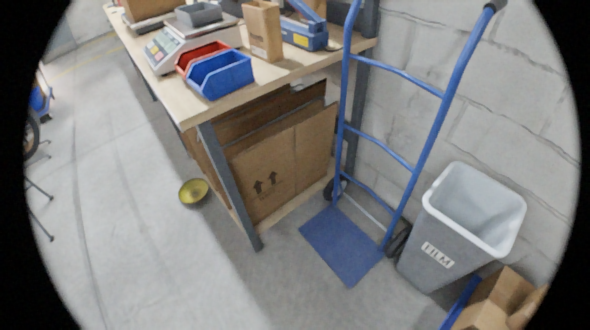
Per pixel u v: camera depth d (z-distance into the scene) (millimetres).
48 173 1753
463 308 896
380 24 891
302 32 817
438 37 748
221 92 657
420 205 1208
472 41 476
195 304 1096
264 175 1049
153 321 1036
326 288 1132
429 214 746
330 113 1090
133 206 1504
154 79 774
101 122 2205
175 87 723
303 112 1253
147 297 1114
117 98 2508
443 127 900
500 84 666
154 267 1224
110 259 1252
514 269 906
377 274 1162
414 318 1011
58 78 3194
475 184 833
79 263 1226
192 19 762
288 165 1129
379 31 911
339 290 1122
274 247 1287
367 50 945
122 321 1026
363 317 1033
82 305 1058
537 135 640
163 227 1393
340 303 1081
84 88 2788
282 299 1106
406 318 1015
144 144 1930
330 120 1128
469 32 665
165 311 1071
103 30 4513
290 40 884
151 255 1271
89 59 3546
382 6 845
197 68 668
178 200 1526
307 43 821
